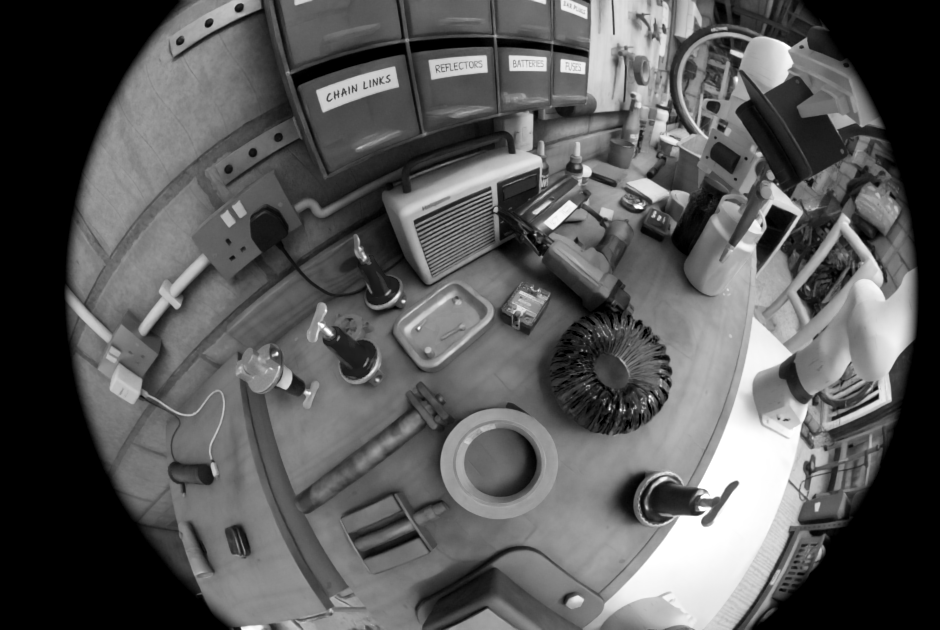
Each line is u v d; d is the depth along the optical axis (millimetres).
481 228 368
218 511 107
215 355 253
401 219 281
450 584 132
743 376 380
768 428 278
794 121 64
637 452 213
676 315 321
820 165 58
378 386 287
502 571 136
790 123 68
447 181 310
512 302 331
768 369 338
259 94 146
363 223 377
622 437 227
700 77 886
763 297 1299
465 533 175
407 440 229
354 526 155
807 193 1317
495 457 230
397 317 355
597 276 309
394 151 338
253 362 174
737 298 326
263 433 237
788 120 69
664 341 297
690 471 181
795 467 461
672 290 352
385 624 83
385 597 112
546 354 305
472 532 175
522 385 281
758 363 388
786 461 206
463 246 370
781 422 262
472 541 168
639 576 181
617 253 342
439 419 229
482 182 317
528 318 312
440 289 355
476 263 415
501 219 385
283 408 258
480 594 96
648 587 158
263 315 294
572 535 164
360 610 318
